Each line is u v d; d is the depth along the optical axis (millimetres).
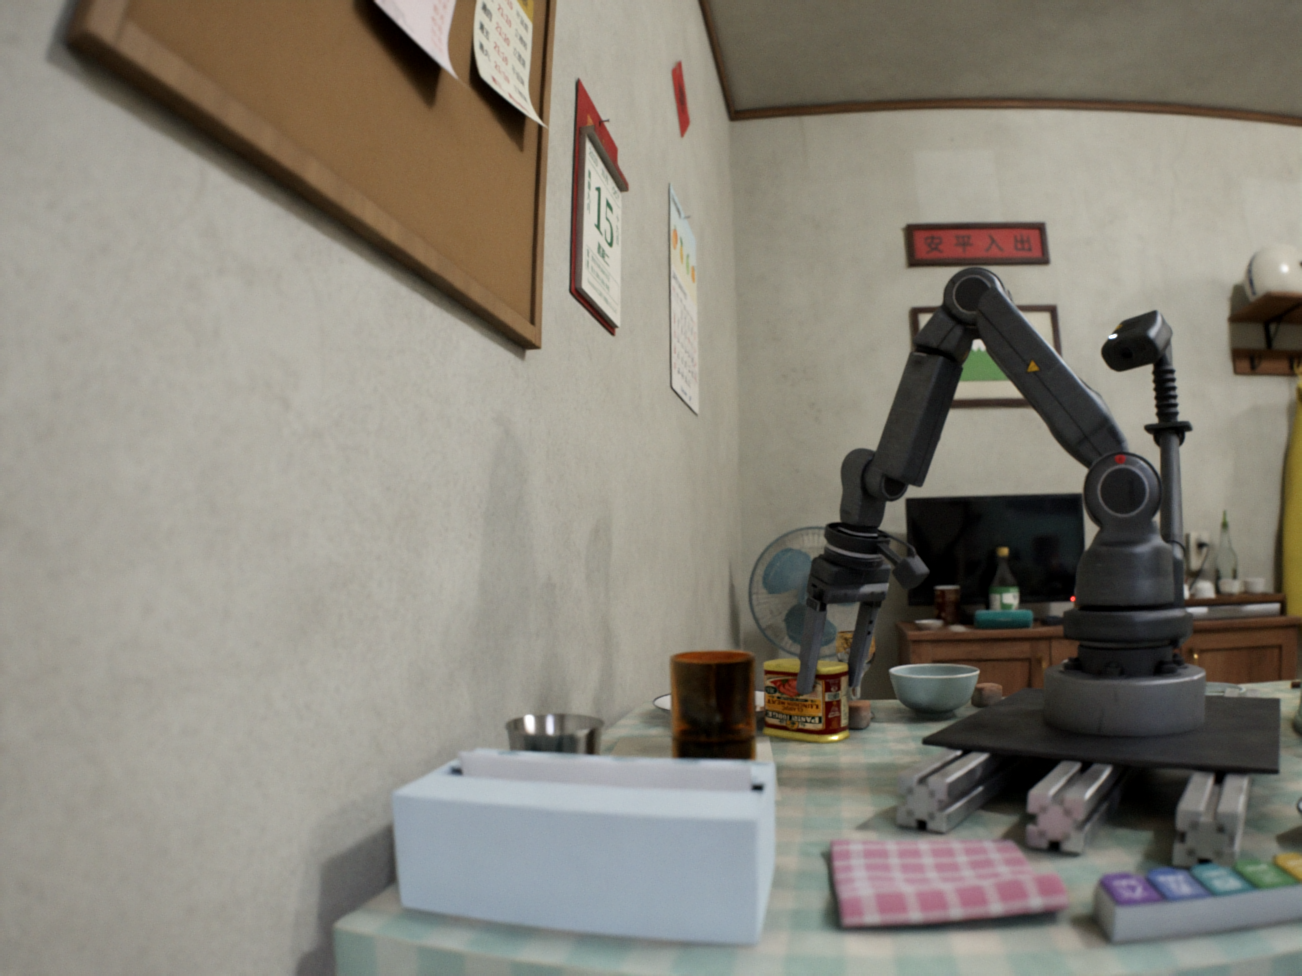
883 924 369
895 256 2501
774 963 342
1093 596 617
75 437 255
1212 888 323
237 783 340
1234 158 2286
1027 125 2433
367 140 439
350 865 428
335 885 410
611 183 1008
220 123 305
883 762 718
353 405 458
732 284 2524
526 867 385
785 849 500
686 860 371
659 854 373
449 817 394
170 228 299
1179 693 556
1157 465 2315
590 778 451
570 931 379
